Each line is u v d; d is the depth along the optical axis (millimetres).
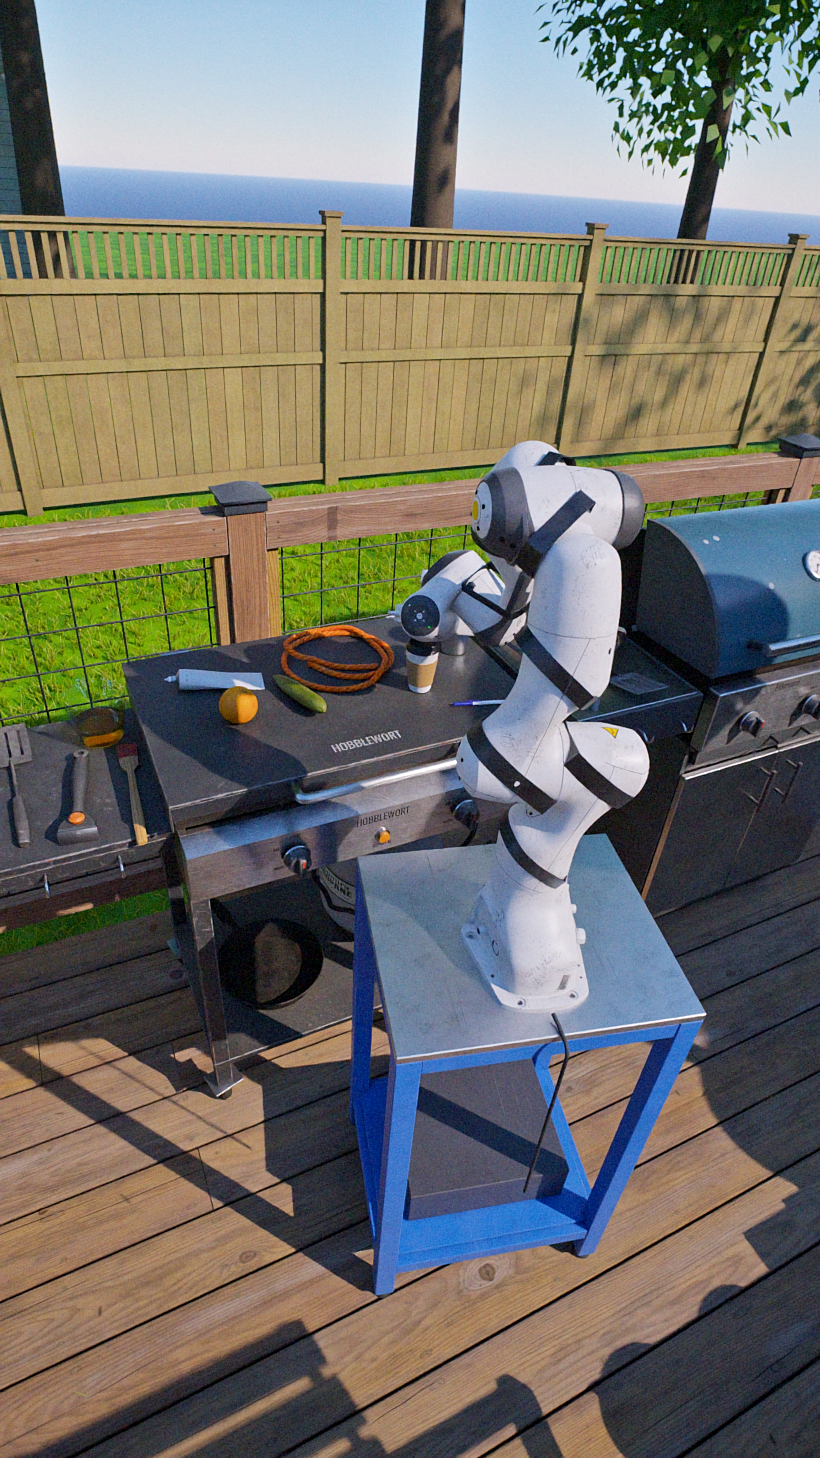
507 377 6874
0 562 1603
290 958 1976
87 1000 2064
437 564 1357
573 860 1388
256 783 1341
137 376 5643
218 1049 1715
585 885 1340
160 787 1336
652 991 1172
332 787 1419
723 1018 2123
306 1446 1368
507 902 1150
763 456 2415
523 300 6544
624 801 1050
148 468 6032
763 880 2557
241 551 1813
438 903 1291
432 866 1358
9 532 1630
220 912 2021
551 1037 1102
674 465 2280
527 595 1248
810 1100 1943
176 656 1661
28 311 5150
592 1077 1965
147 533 1699
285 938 2026
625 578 1951
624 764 1016
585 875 1360
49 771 1469
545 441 7402
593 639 932
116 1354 1458
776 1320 1558
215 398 5952
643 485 2211
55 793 1420
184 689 1548
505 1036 1098
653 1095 1260
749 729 1807
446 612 1342
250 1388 1429
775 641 1772
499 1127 1594
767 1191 1759
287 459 6457
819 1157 1828
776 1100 1938
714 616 1684
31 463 5620
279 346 5939
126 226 5101
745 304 7487
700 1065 2006
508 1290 1577
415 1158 1535
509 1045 1094
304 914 2102
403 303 6146
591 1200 1522
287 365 6042
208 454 6163
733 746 1921
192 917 1461
